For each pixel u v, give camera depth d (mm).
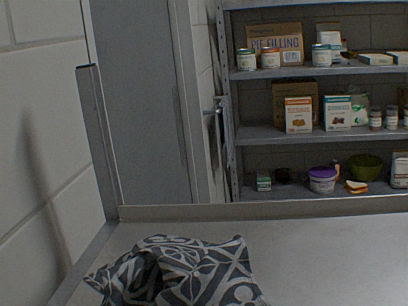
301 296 333
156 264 388
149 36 1239
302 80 2158
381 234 409
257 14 2196
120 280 321
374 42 2124
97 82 471
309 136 1988
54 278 511
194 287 325
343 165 2436
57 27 545
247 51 1918
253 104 2402
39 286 474
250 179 2464
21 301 432
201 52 1700
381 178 2238
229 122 1912
